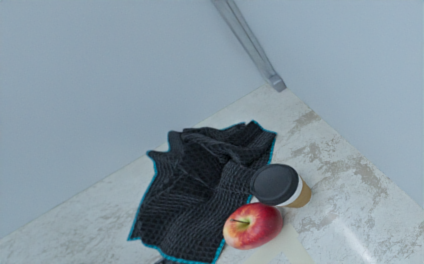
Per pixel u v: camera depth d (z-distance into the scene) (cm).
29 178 27.6
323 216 30.4
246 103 41.4
